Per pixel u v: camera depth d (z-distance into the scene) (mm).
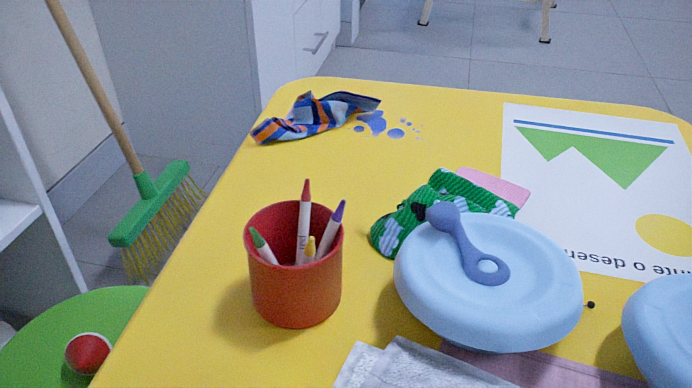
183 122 1390
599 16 2444
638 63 2031
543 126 648
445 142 617
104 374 370
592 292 436
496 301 365
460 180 515
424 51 2097
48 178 1190
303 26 1561
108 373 371
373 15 2417
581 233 493
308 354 385
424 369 356
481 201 507
